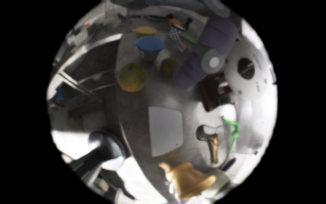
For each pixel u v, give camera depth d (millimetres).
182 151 192
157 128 190
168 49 278
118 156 551
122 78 143
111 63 543
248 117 217
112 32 237
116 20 194
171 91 229
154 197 478
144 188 590
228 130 271
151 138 179
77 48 139
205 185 68
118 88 190
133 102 193
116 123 867
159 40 197
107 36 222
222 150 234
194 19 350
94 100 830
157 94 216
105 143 550
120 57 213
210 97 250
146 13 397
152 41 188
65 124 411
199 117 234
